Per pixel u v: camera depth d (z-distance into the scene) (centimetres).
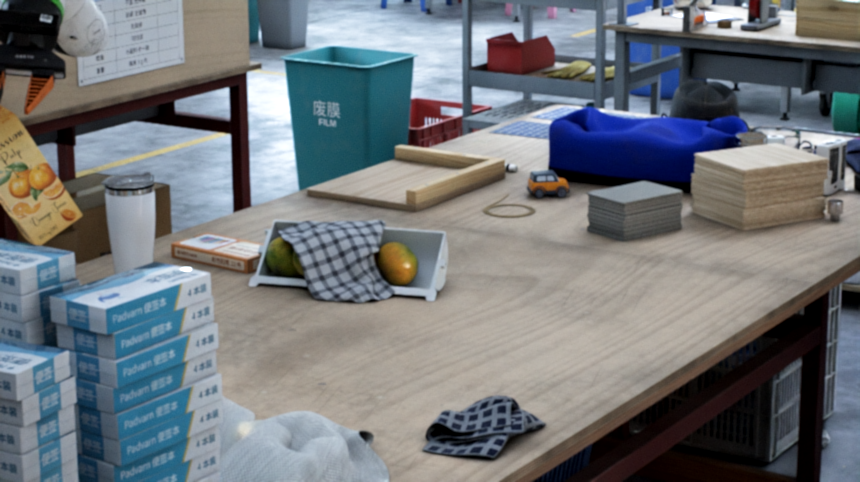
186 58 530.0
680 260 361.7
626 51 645.9
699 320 325.5
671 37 634.3
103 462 196.6
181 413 201.7
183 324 201.3
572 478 315.8
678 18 655.5
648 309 331.7
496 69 703.7
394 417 281.0
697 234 379.9
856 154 442.2
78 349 195.6
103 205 546.3
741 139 406.9
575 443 274.9
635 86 687.2
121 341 193.4
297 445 261.7
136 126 856.7
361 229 345.2
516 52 697.5
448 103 756.3
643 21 649.3
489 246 372.2
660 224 380.3
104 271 356.9
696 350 310.0
